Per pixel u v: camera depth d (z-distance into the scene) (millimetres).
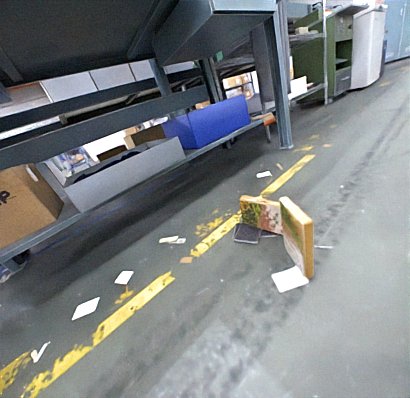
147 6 677
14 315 594
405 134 817
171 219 836
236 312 383
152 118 1210
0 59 601
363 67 2009
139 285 541
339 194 605
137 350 375
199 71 1473
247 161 1183
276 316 350
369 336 277
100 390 329
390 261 364
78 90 1131
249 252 518
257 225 567
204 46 880
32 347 459
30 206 550
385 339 267
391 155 703
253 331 340
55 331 483
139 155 645
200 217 770
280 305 366
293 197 678
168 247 660
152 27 793
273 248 502
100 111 1566
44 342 462
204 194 955
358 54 1981
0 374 416
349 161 770
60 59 808
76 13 574
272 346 310
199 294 451
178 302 449
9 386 384
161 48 869
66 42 704
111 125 1068
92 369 367
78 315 509
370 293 328
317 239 477
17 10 474
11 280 819
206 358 326
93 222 1131
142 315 447
